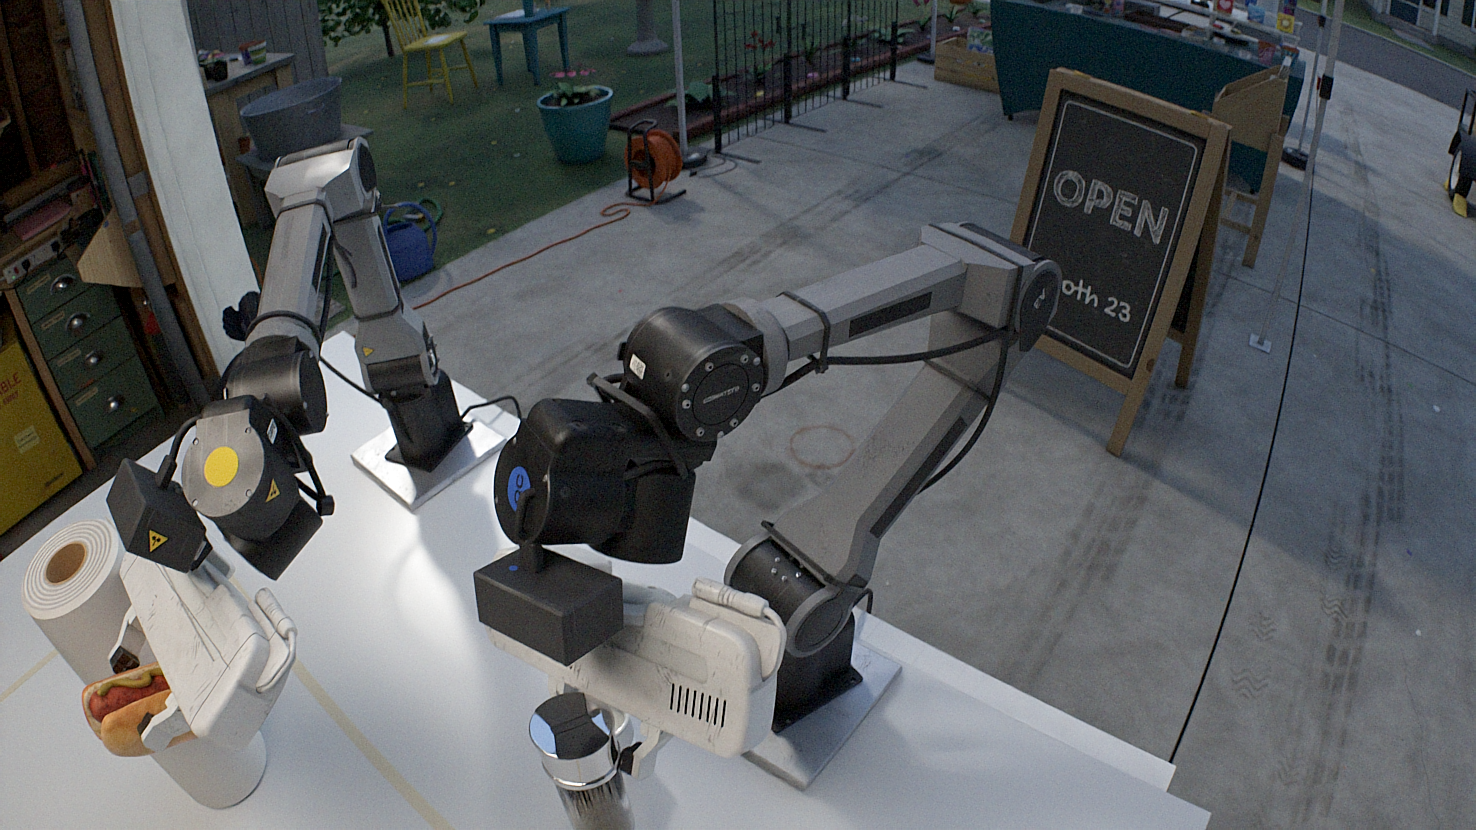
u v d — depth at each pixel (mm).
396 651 740
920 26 6358
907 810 608
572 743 442
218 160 1753
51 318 1931
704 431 435
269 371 468
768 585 605
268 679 381
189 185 1710
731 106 4588
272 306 517
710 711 430
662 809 617
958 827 592
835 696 686
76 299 1993
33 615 409
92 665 444
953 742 656
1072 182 2082
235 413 402
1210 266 2040
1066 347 2214
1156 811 578
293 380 468
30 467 1979
